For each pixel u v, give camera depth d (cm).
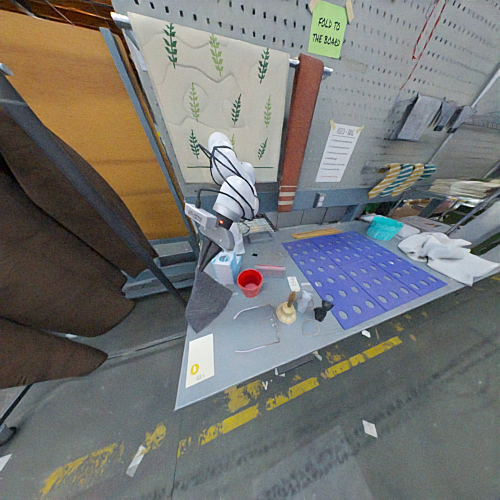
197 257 107.3
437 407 84.3
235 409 81.1
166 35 32.4
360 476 65.4
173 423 76.3
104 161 55.9
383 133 74.5
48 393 84.0
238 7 37.7
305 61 41.7
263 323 45.6
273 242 86.7
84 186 31.1
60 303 31.4
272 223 136.2
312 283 59.9
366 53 51.6
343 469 66.8
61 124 46.9
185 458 67.8
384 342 112.8
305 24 43.0
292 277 62.8
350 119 64.9
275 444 71.9
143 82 41.1
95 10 356.5
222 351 38.9
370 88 59.2
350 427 77.1
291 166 61.1
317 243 86.7
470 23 54.9
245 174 36.4
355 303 52.5
